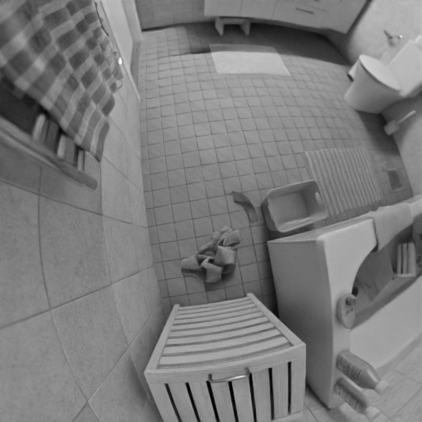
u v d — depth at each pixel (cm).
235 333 53.1
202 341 50.9
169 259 97.0
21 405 6.5
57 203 30.2
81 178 27.8
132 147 90.7
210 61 126.0
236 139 112.1
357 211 107.6
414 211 48.9
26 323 15.3
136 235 77.8
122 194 69.2
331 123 120.3
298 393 33.6
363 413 19.7
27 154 15.6
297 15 104.2
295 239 65.9
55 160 20.6
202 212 102.6
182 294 93.8
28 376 10.7
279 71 126.8
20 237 19.2
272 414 35.0
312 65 134.2
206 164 108.0
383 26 76.0
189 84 119.6
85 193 41.9
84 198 41.2
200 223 101.4
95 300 36.0
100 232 46.9
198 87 119.3
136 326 53.1
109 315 39.7
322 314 46.6
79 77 23.5
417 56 56.7
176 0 109.7
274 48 135.5
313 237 56.2
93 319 32.5
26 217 21.2
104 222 50.4
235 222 102.4
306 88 126.0
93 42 24.1
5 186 17.1
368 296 75.1
